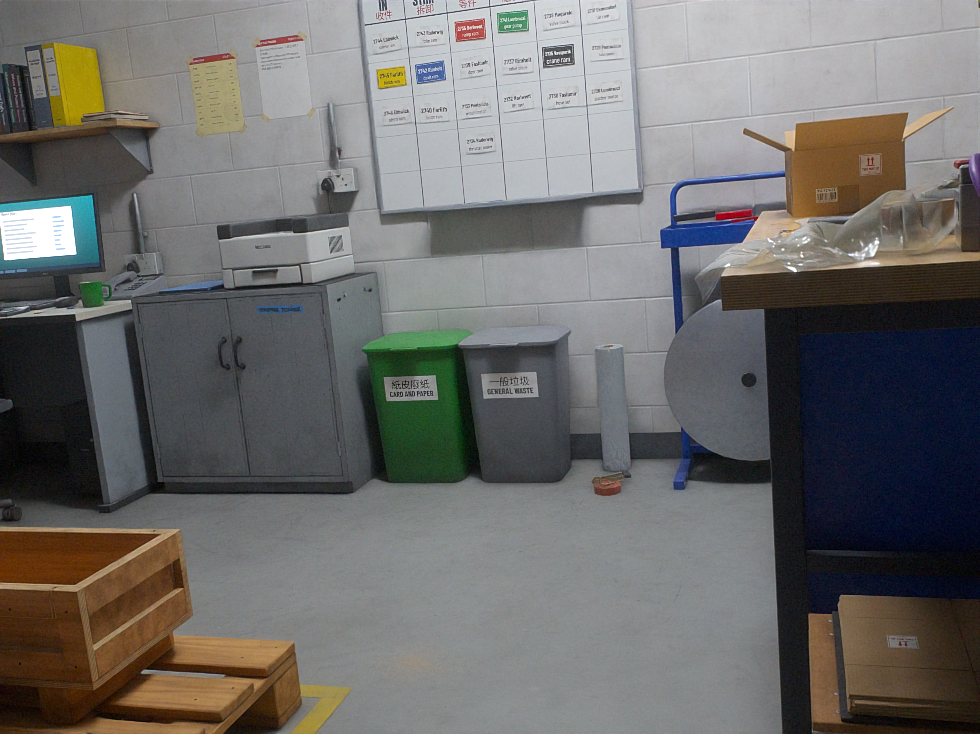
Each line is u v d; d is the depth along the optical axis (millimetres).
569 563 2784
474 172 3711
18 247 4149
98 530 2116
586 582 2642
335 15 3768
